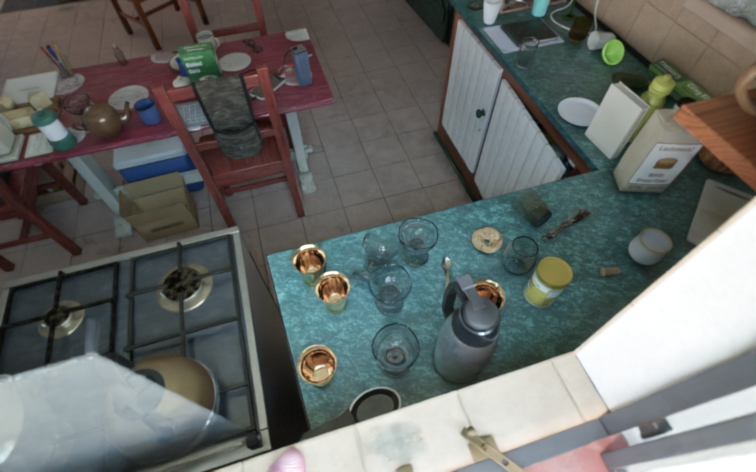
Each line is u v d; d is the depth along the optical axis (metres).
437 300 1.100
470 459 0.600
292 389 1.538
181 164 2.334
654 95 1.286
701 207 1.249
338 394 0.965
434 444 0.612
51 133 1.614
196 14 3.775
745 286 0.383
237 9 3.817
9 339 1.082
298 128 2.258
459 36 2.085
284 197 2.497
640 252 1.108
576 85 1.624
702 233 1.190
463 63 2.118
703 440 0.406
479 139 2.162
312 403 0.954
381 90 3.085
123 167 2.230
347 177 2.584
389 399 0.951
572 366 0.675
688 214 1.251
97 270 1.194
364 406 0.943
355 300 1.103
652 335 0.510
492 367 0.996
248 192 2.525
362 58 3.330
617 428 0.586
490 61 1.864
